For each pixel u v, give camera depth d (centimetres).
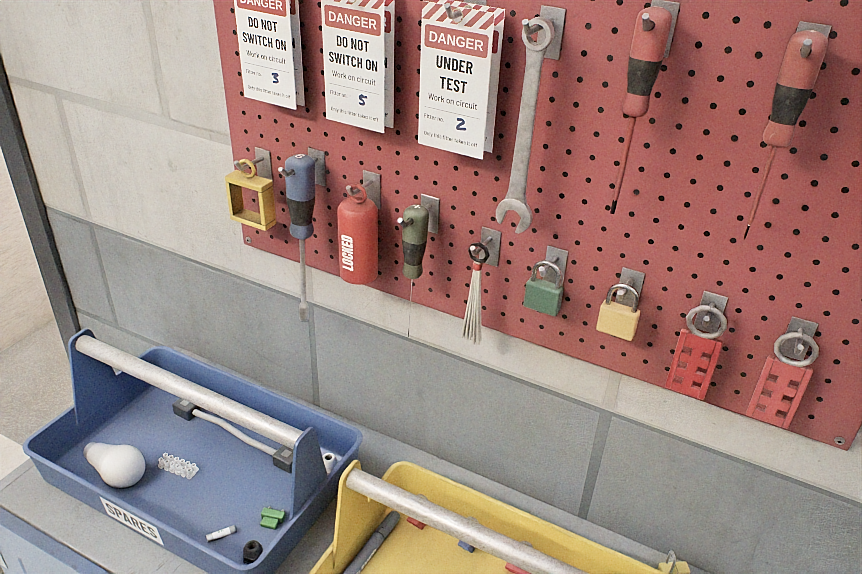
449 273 91.5
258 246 105.9
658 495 95.5
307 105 88.9
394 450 113.3
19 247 262.5
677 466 91.6
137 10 96.5
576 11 68.4
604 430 94.4
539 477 104.4
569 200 78.5
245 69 86.5
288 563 96.7
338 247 98.4
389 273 96.3
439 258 91.0
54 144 119.5
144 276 125.9
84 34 103.5
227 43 90.0
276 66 84.1
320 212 96.7
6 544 103.9
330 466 105.6
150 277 125.2
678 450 90.3
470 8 71.5
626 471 96.0
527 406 98.6
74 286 138.6
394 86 81.8
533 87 69.7
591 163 75.2
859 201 65.0
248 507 103.1
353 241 88.6
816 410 77.0
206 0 90.2
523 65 73.5
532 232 82.7
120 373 115.4
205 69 95.8
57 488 105.4
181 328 128.5
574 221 79.5
